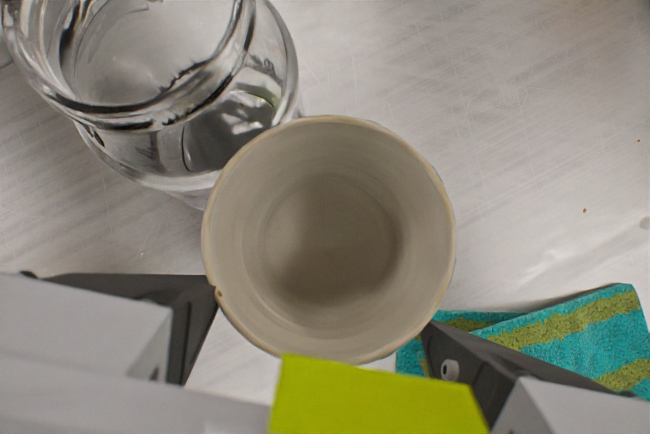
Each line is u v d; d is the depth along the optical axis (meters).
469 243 0.220
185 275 0.127
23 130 0.228
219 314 0.218
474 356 0.103
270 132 0.124
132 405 0.054
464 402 0.054
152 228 0.222
